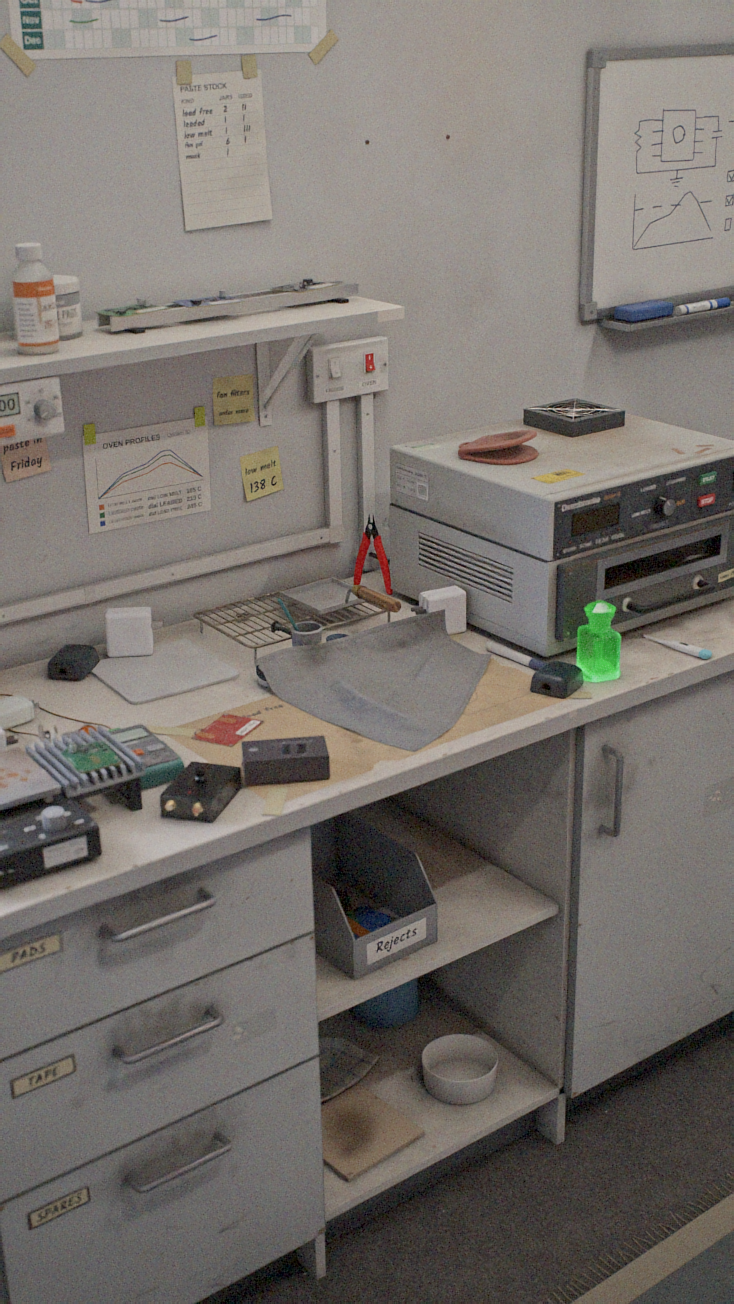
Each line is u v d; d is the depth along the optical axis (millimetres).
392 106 2400
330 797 1881
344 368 2467
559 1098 2415
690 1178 2374
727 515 2401
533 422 2506
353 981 2118
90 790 1805
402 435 2607
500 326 2664
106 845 1782
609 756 2210
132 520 2341
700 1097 2549
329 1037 2473
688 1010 2523
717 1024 2713
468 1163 2408
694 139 2789
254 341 2118
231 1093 1962
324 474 2530
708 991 2542
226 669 2238
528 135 2576
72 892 1694
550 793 2243
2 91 2033
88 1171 1859
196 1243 2005
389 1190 2313
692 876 2419
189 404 2342
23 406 1945
